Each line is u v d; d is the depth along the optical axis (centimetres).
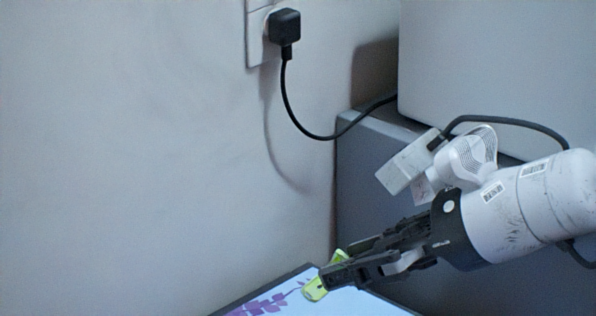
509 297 159.4
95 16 139.8
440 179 138.7
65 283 147.2
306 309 161.8
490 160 136.8
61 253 145.7
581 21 145.7
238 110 157.1
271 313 161.1
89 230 147.4
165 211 154.0
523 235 132.2
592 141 149.4
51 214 143.3
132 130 147.4
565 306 154.6
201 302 162.0
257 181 162.5
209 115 154.3
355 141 167.3
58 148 141.4
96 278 150.0
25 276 143.3
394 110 168.8
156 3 144.6
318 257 173.9
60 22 137.1
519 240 132.6
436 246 135.7
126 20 142.6
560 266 153.3
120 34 142.6
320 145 168.1
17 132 137.4
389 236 139.7
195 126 153.3
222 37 152.2
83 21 138.9
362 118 166.4
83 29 139.2
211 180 157.4
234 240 162.8
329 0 161.9
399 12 170.8
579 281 152.3
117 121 145.6
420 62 161.3
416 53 161.3
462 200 134.7
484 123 158.1
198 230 158.3
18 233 141.1
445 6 156.5
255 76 157.3
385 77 172.6
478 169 134.5
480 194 133.7
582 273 151.7
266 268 167.9
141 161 149.5
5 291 142.1
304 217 169.9
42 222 142.8
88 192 145.8
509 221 132.0
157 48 146.4
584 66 147.1
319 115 166.4
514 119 134.6
